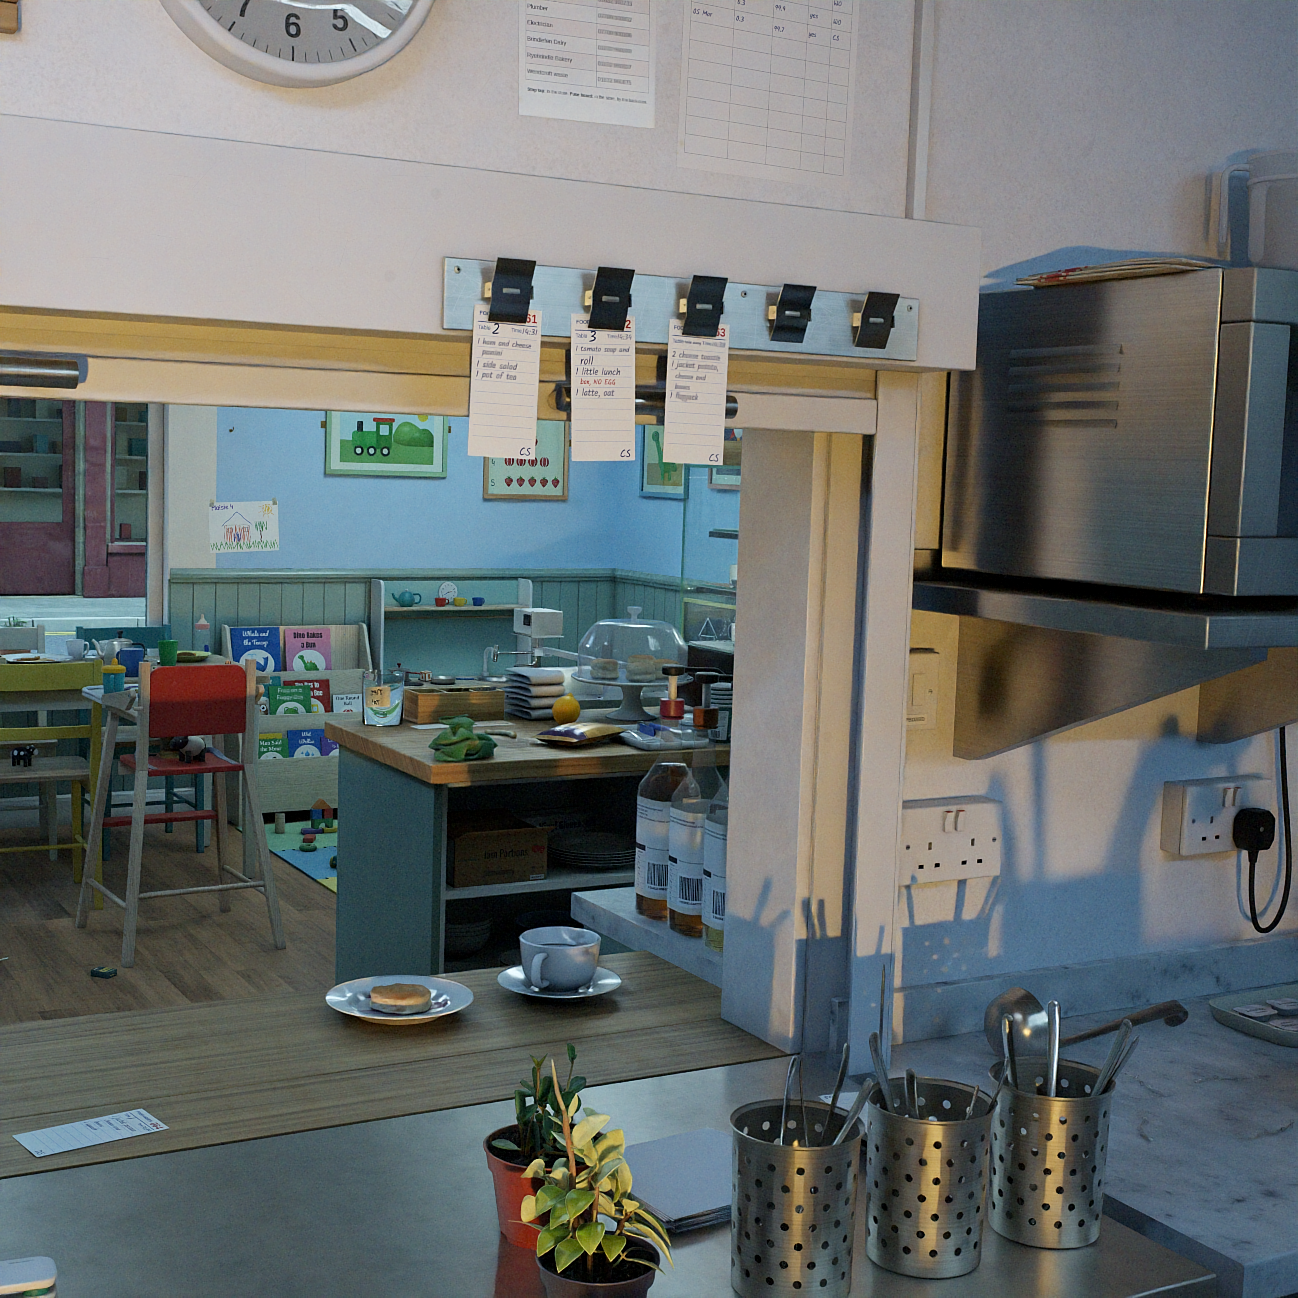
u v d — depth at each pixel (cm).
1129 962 219.7
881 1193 145.9
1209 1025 214.5
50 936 571.6
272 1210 153.9
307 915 607.6
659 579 813.2
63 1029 199.7
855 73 190.0
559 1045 199.6
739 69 183.1
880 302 171.1
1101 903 219.2
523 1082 148.9
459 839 380.7
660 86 179.1
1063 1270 147.1
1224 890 229.2
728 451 443.5
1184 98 212.3
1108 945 220.5
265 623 773.8
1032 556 186.1
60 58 151.7
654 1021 209.3
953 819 201.4
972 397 193.8
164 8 155.3
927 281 176.2
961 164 197.8
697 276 160.9
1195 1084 193.4
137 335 150.5
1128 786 219.4
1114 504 175.7
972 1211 145.2
